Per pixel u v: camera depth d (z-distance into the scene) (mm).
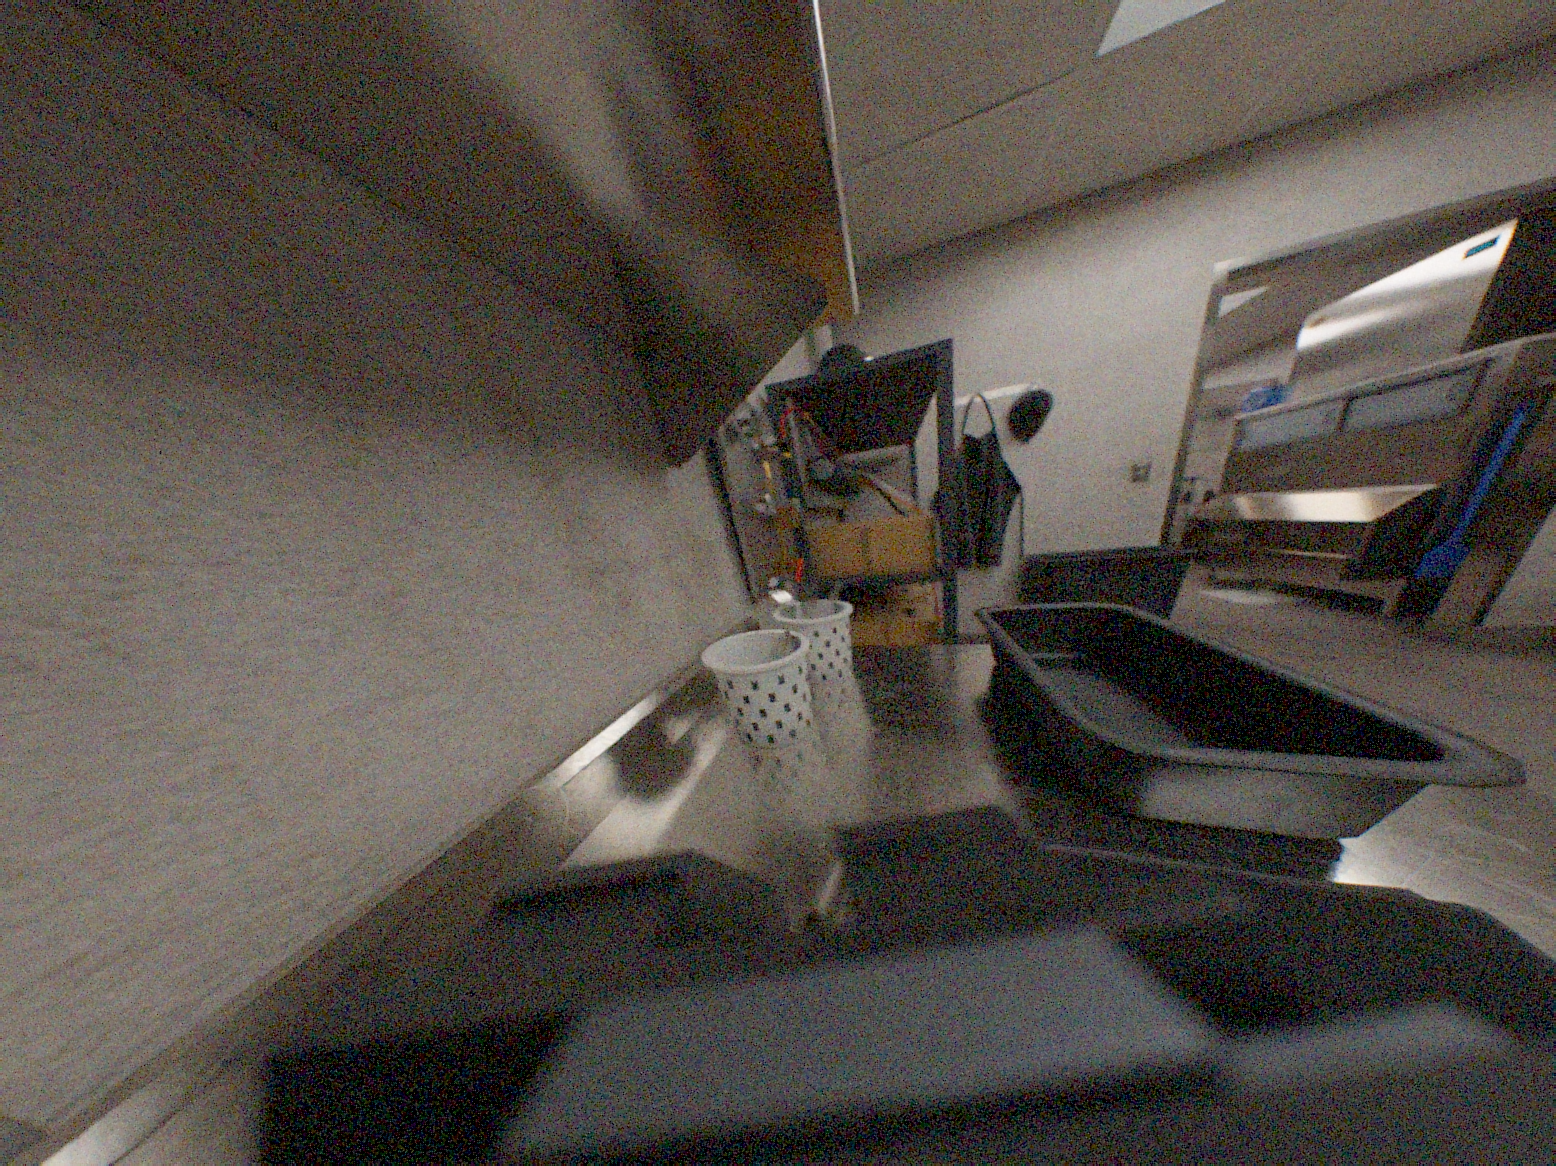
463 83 166
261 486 163
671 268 296
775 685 310
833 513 1904
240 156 166
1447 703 1184
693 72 172
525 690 270
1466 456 1512
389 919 165
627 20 153
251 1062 126
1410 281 1663
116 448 133
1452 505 1580
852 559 1022
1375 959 132
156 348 142
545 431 305
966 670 455
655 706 349
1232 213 1211
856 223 1273
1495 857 183
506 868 210
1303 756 170
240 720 153
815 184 237
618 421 391
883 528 960
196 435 149
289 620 168
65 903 119
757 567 670
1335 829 189
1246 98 1006
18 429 118
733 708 332
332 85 162
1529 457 1299
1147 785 207
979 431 1662
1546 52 961
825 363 977
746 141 206
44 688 119
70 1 132
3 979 110
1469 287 1501
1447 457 1563
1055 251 1359
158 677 137
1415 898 143
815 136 207
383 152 190
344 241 196
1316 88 1001
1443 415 1556
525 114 181
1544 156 1022
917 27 776
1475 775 150
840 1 723
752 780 302
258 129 171
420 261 229
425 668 214
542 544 293
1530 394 1402
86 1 132
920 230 1344
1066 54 855
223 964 145
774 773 308
